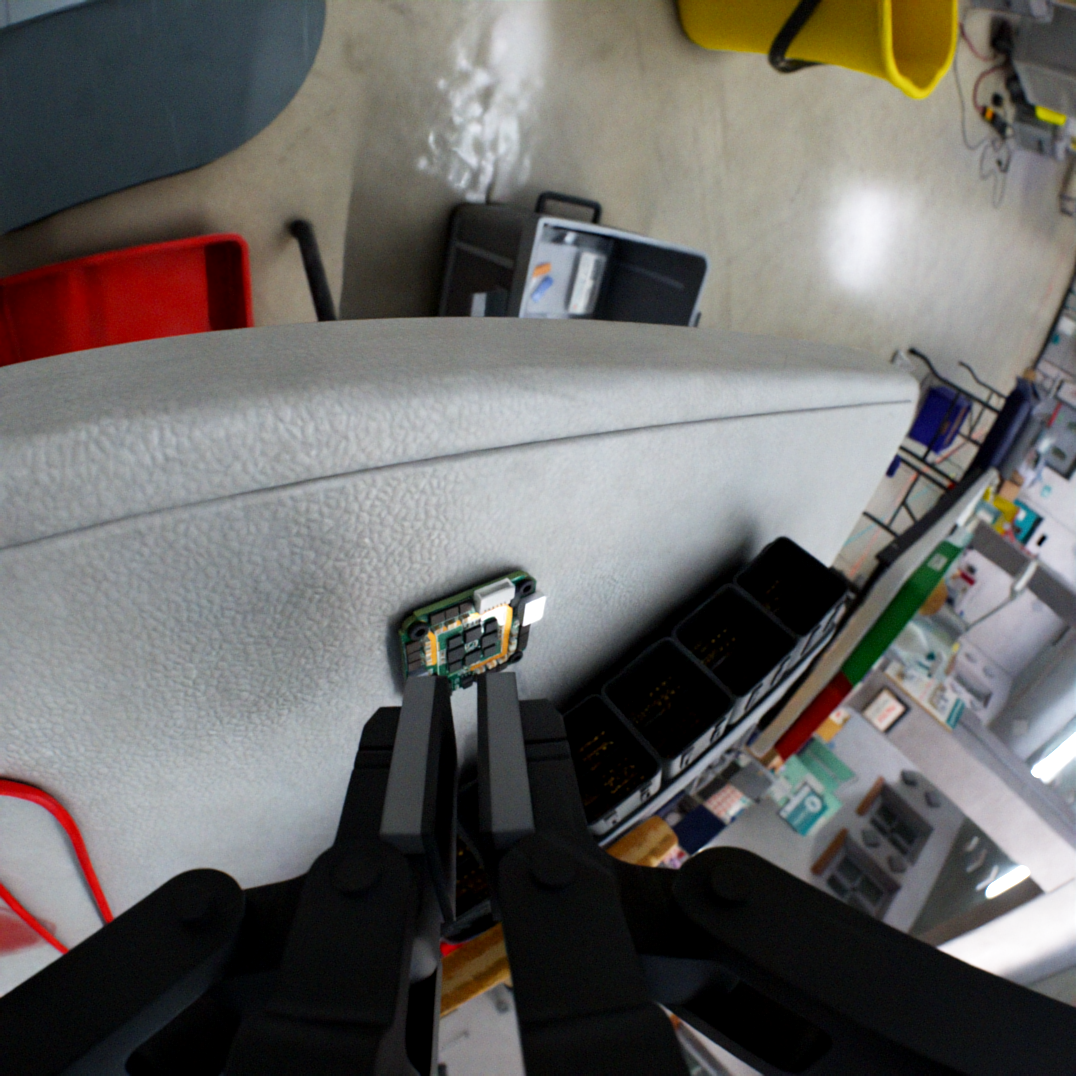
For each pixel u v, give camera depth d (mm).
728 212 1074
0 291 397
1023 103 1533
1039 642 9856
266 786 107
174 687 76
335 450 74
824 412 171
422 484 86
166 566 64
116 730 72
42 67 178
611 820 147
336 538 81
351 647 98
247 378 68
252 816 111
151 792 85
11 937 74
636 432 113
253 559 73
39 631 54
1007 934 2635
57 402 53
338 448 74
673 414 119
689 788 302
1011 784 2760
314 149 563
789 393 149
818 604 194
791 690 1479
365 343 87
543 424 96
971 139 1558
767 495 180
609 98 744
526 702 87
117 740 73
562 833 55
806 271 1399
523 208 804
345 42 485
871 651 1126
